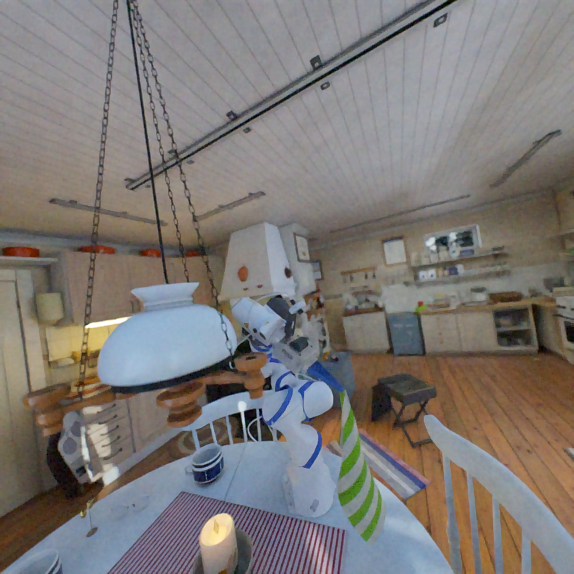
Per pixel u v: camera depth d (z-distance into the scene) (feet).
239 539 2.124
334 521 2.306
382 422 7.599
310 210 9.169
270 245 9.480
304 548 2.102
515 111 4.925
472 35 3.129
